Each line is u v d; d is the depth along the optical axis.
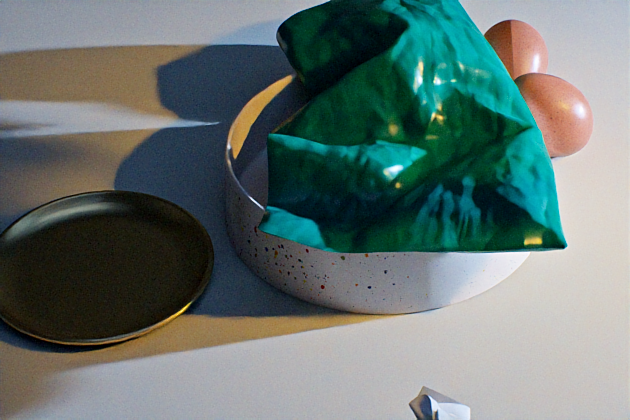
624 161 1.277
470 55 1.228
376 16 1.251
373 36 1.244
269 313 1.151
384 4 1.276
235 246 1.201
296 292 1.159
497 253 1.150
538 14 1.450
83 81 1.387
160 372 1.107
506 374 1.096
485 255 1.143
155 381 1.101
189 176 1.278
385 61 1.210
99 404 1.085
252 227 1.162
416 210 1.112
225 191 1.206
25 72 1.402
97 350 1.126
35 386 1.099
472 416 1.066
